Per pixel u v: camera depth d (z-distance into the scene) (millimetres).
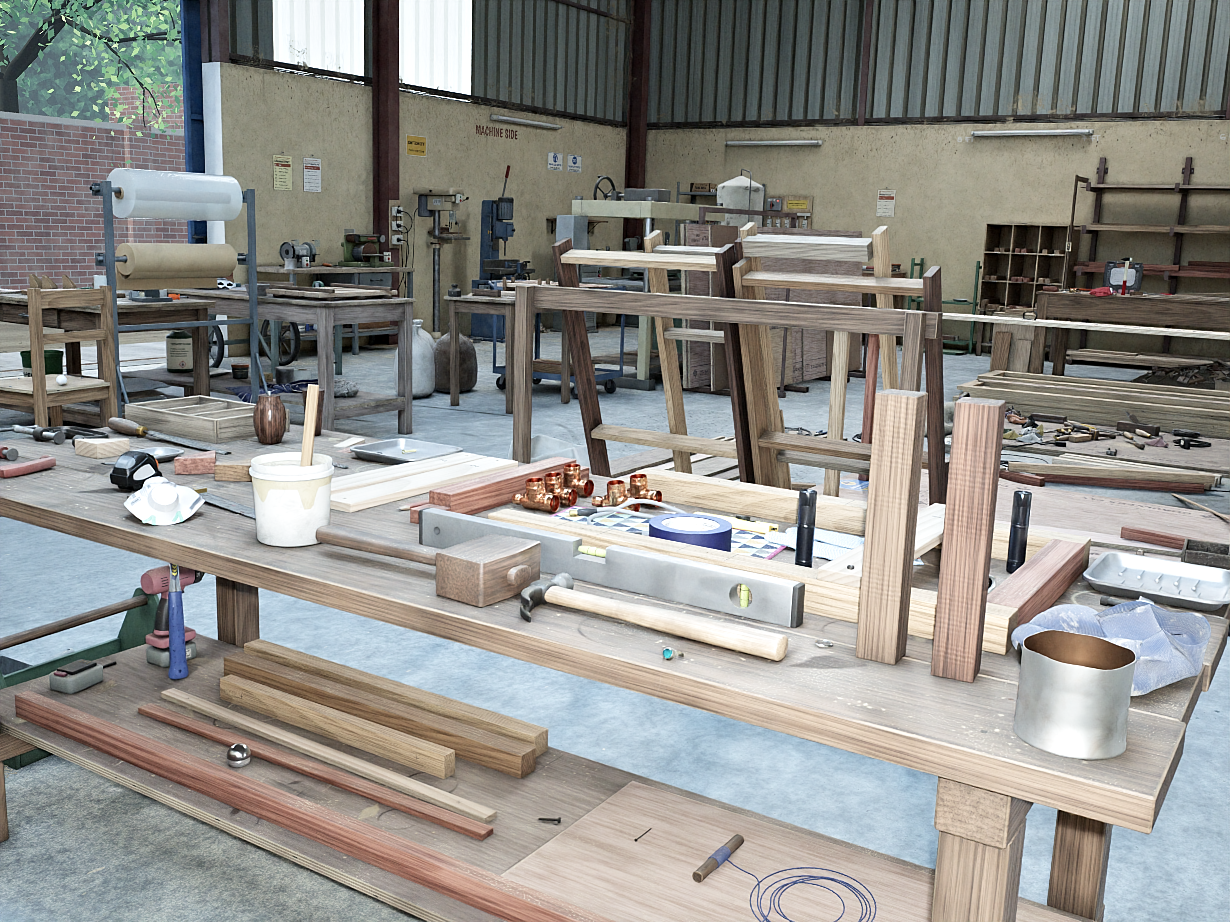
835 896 1750
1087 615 1314
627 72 15056
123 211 5532
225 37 9785
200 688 2467
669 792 2056
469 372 8557
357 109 11124
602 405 8211
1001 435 1237
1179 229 11481
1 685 2573
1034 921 1702
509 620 1409
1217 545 4263
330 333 6229
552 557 1598
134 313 6066
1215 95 11658
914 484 1282
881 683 1250
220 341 8977
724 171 14541
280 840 1876
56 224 15294
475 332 12548
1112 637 1287
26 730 2240
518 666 3304
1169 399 7995
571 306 3807
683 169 14843
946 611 1259
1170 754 1099
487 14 12662
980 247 12999
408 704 2353
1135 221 12118
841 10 13567
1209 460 6681
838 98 13762
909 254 13439
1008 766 1076
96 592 3819
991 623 1350
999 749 1098
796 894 1751
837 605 1452
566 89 14027
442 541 1703
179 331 7471
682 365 9563
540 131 13532
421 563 1631
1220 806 2616
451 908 1706
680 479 2032
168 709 2328
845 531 1880
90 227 15702
